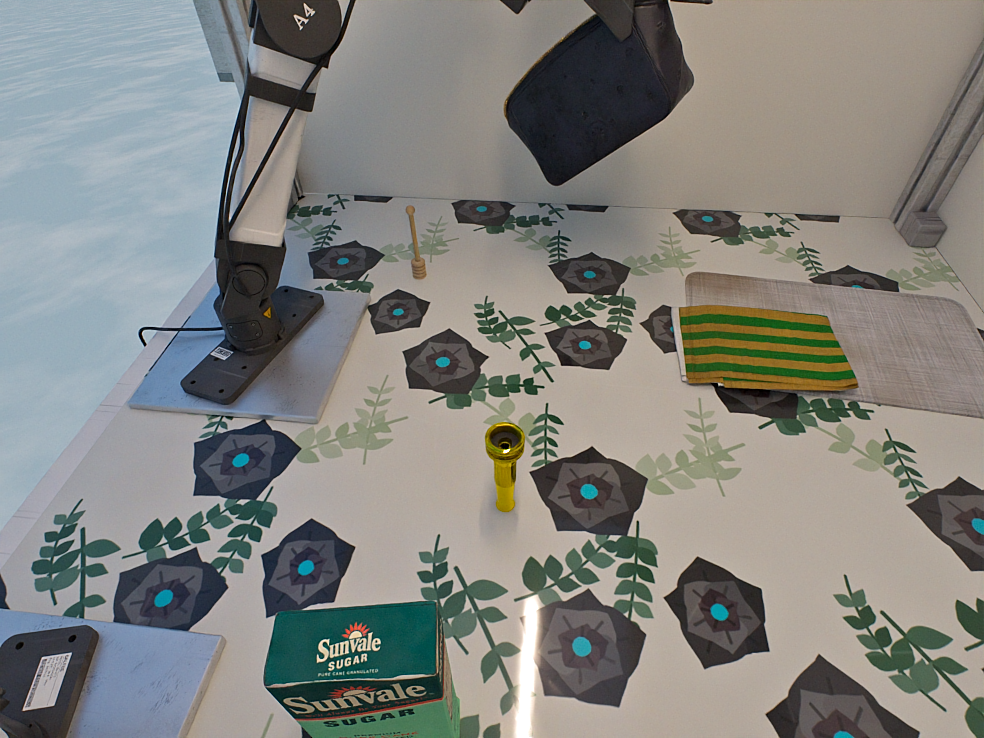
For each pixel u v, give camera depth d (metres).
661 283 0.807
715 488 0.573
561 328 0.745
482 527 0.548
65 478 0.600
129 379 0.700
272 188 0.576
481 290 0.803
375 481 0.587
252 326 0.666
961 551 0.522
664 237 0.887
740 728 0.429
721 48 0.773
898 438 0.612
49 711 0.427
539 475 0.588
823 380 0.649
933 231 0.836
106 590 0.512
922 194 0.840
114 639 0.472
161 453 0.617
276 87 0.511
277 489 0.583
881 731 0.426
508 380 0.682
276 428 0.638
